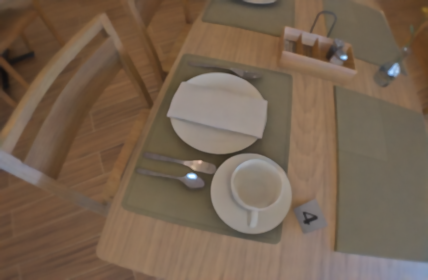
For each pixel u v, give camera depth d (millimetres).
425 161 483
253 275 354
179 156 443
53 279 888
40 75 423
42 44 1633
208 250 369
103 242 358
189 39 617
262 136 479
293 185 436
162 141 456
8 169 356
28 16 1111
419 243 386
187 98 478
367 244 383
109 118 1334
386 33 744
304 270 362
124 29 1754
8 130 355
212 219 391
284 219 403
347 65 591
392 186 445
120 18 1829
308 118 516
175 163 436
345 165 461
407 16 2422
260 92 537
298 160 463
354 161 467
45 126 435
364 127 514
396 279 355
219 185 404
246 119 463
